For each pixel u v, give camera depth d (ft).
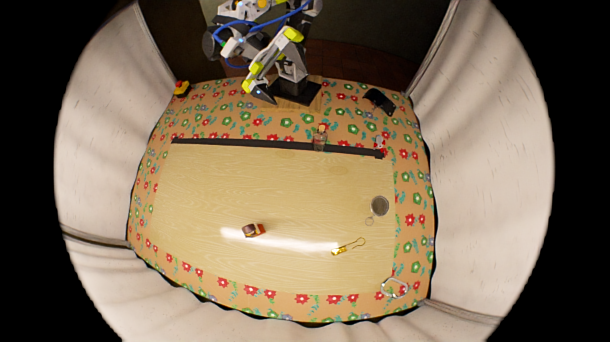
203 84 1.974
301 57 0.708
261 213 1.291
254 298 1.001
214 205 1.301
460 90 0.862
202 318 0.645
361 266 1.119
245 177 1.408
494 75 0.371
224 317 0.767
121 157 1.081
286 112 1.696
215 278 1.044
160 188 1.335
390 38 6.475
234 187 1.371
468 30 0.398
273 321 0.878
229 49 0.600
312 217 1.286
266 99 0.956
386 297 0.982
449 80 1.011
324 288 1.052
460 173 0.964
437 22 3.829
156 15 1.148
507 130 0.372
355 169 1.447
